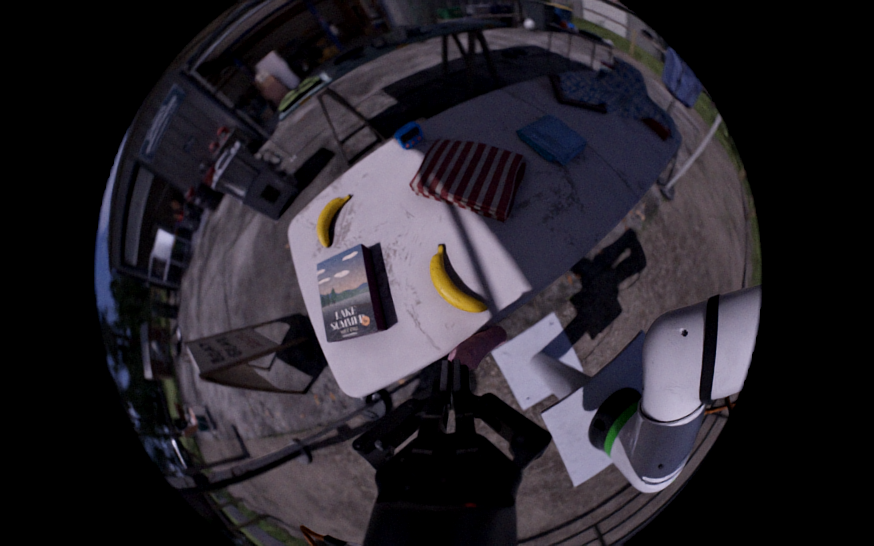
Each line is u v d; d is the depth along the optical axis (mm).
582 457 235
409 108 1640
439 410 120
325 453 1104
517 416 101
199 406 1980
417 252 442
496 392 967
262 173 1324
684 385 66
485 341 292
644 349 155
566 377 508
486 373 1006
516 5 1416
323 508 942
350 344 436
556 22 1420
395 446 112
